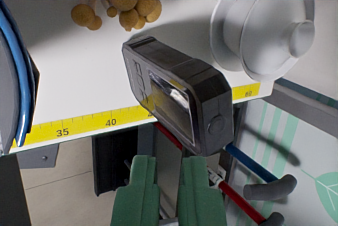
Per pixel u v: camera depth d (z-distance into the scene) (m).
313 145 0.633
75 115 0.286
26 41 0.237
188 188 0.115
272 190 0.543
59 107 0.274
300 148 0.663
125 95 0.305
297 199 0.695
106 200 1.520
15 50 0.084
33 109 0.097
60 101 0.272
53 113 0.274
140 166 0.127
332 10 0.584
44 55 0.248
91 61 0.271
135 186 0.115
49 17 0.238
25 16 0.229
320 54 0.621
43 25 0.238
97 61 0.274
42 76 0.254
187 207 0.106
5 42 0.086
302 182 0.674
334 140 0.590
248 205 0.672
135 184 0.116
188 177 0.121
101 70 0.280
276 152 0.725
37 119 0.268
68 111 0.280
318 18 0.611
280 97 0.667
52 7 0.236
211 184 0.832
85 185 1.410
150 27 0.287
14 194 0.595
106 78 0.286
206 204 0.106
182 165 0.139
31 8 0.229
